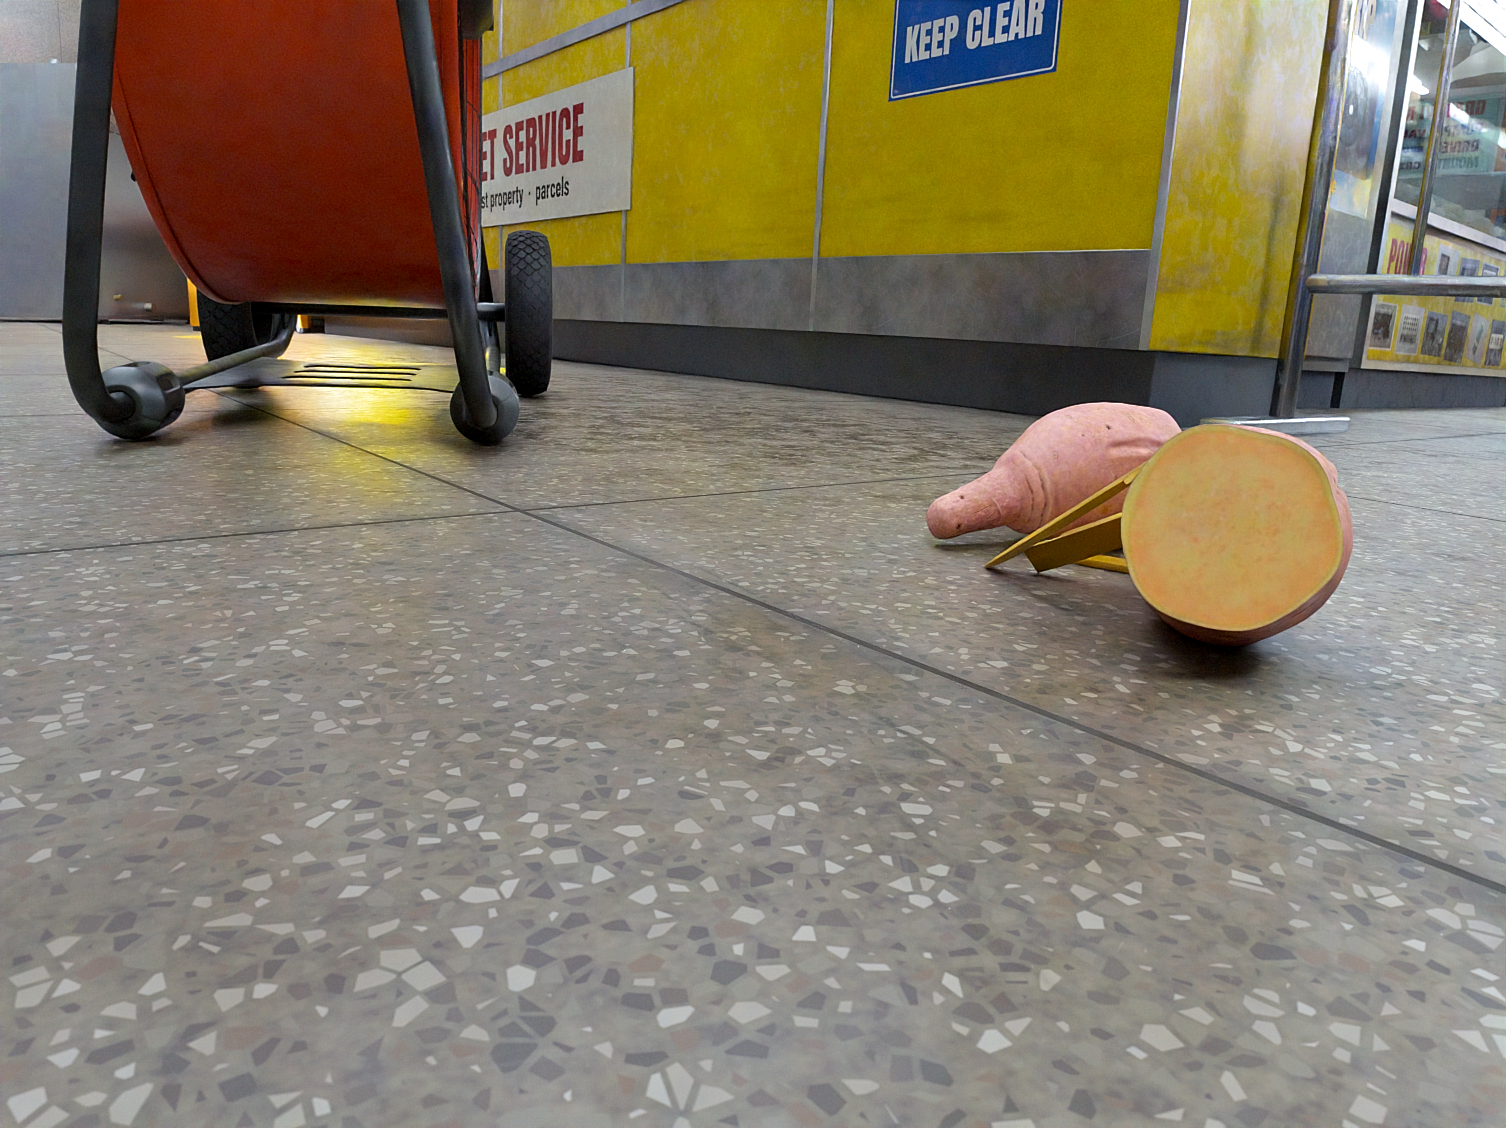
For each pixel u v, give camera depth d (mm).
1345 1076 142
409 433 847
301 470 631
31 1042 135
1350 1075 142
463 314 659
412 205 749
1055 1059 144
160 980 150
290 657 294
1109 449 478
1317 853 207
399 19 605
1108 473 477
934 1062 142
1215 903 187
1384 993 161
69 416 868
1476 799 236
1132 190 1188
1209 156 1192
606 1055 141
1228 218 1251
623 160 2043
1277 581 301
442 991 152
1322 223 1255
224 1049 137
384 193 735
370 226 763
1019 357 1405
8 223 4184
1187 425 1331
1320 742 268
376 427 880
